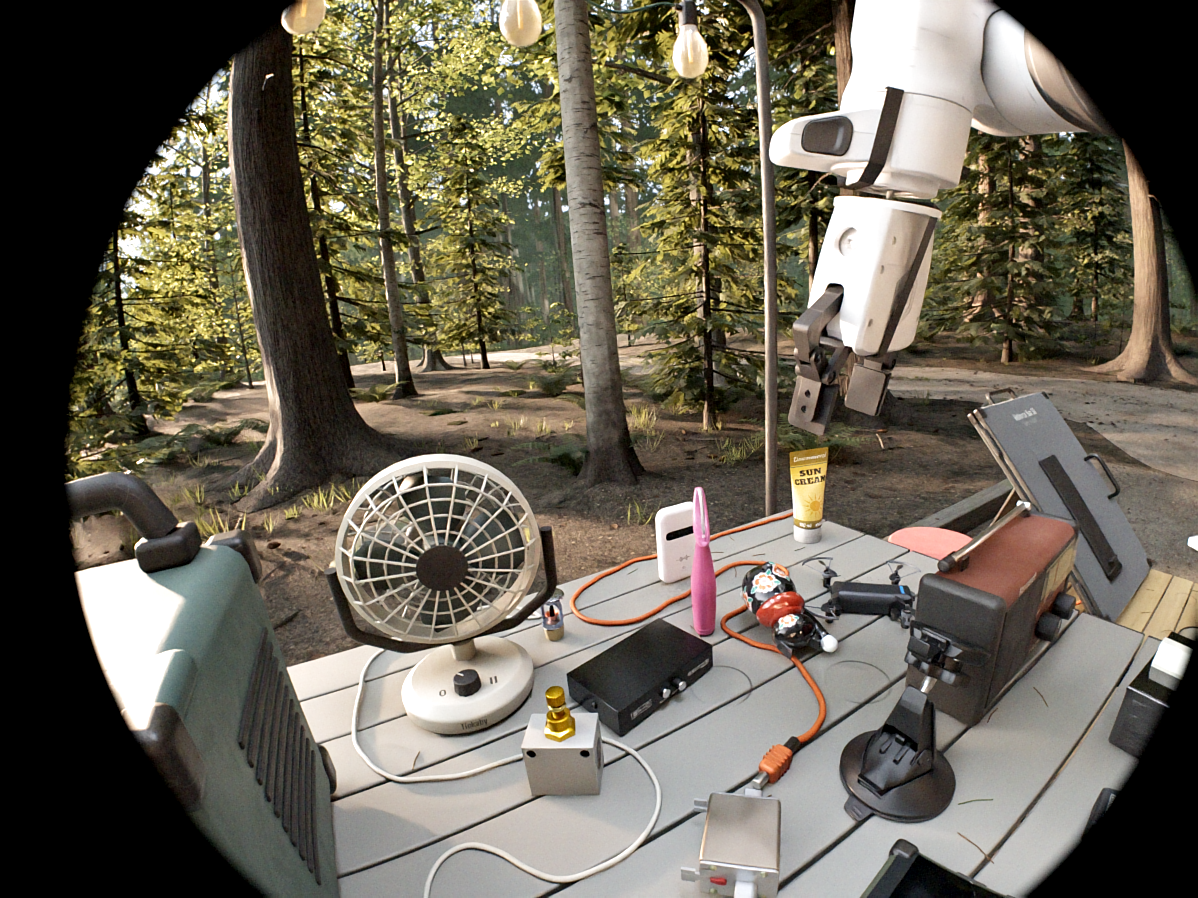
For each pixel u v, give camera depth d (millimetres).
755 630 521
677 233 3711
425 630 436
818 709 405
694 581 504
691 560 632
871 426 4303
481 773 362
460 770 365
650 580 639
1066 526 438
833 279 332
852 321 329
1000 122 306
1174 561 1779
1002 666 362
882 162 291
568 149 2651
